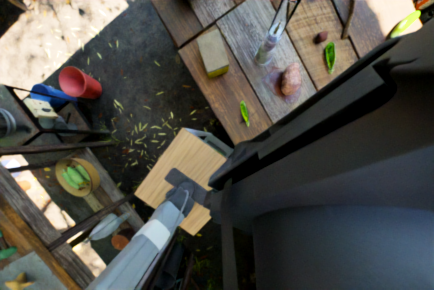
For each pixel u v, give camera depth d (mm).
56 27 1156
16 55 1246
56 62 1214
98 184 1029
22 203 598
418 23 238
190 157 388
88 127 1138
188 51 289
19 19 1180
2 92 769
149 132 1237
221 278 1455
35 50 1216
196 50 287
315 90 275
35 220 604
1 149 627
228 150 1031
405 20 227
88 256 1622
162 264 1055
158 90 1156
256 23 266
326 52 255
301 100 282
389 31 244
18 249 559
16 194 597
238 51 278
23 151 690
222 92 297
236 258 1385
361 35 250
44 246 574
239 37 273
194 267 1396
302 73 272
